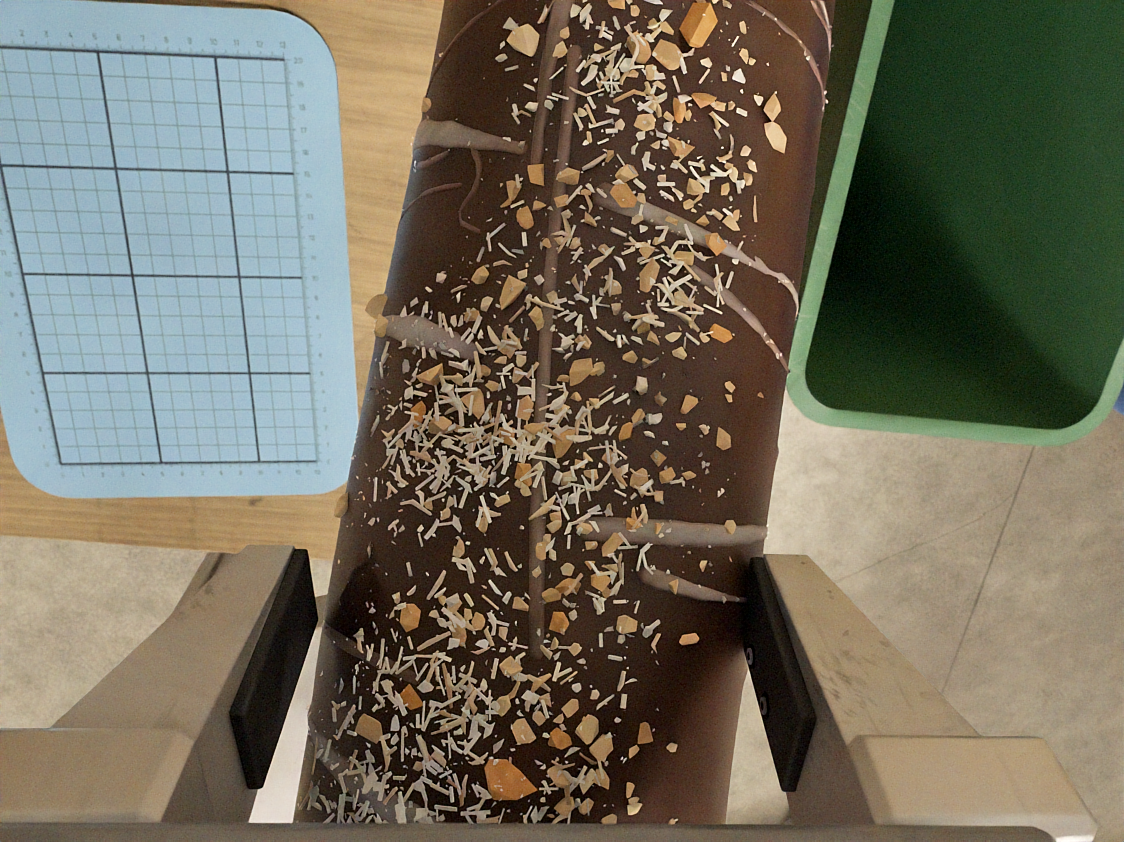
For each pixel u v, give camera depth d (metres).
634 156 0.121
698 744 0.118
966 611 1.673
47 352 0.414
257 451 0.444
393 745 0.112
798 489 1.530
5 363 0.413
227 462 0.444
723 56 0.126
